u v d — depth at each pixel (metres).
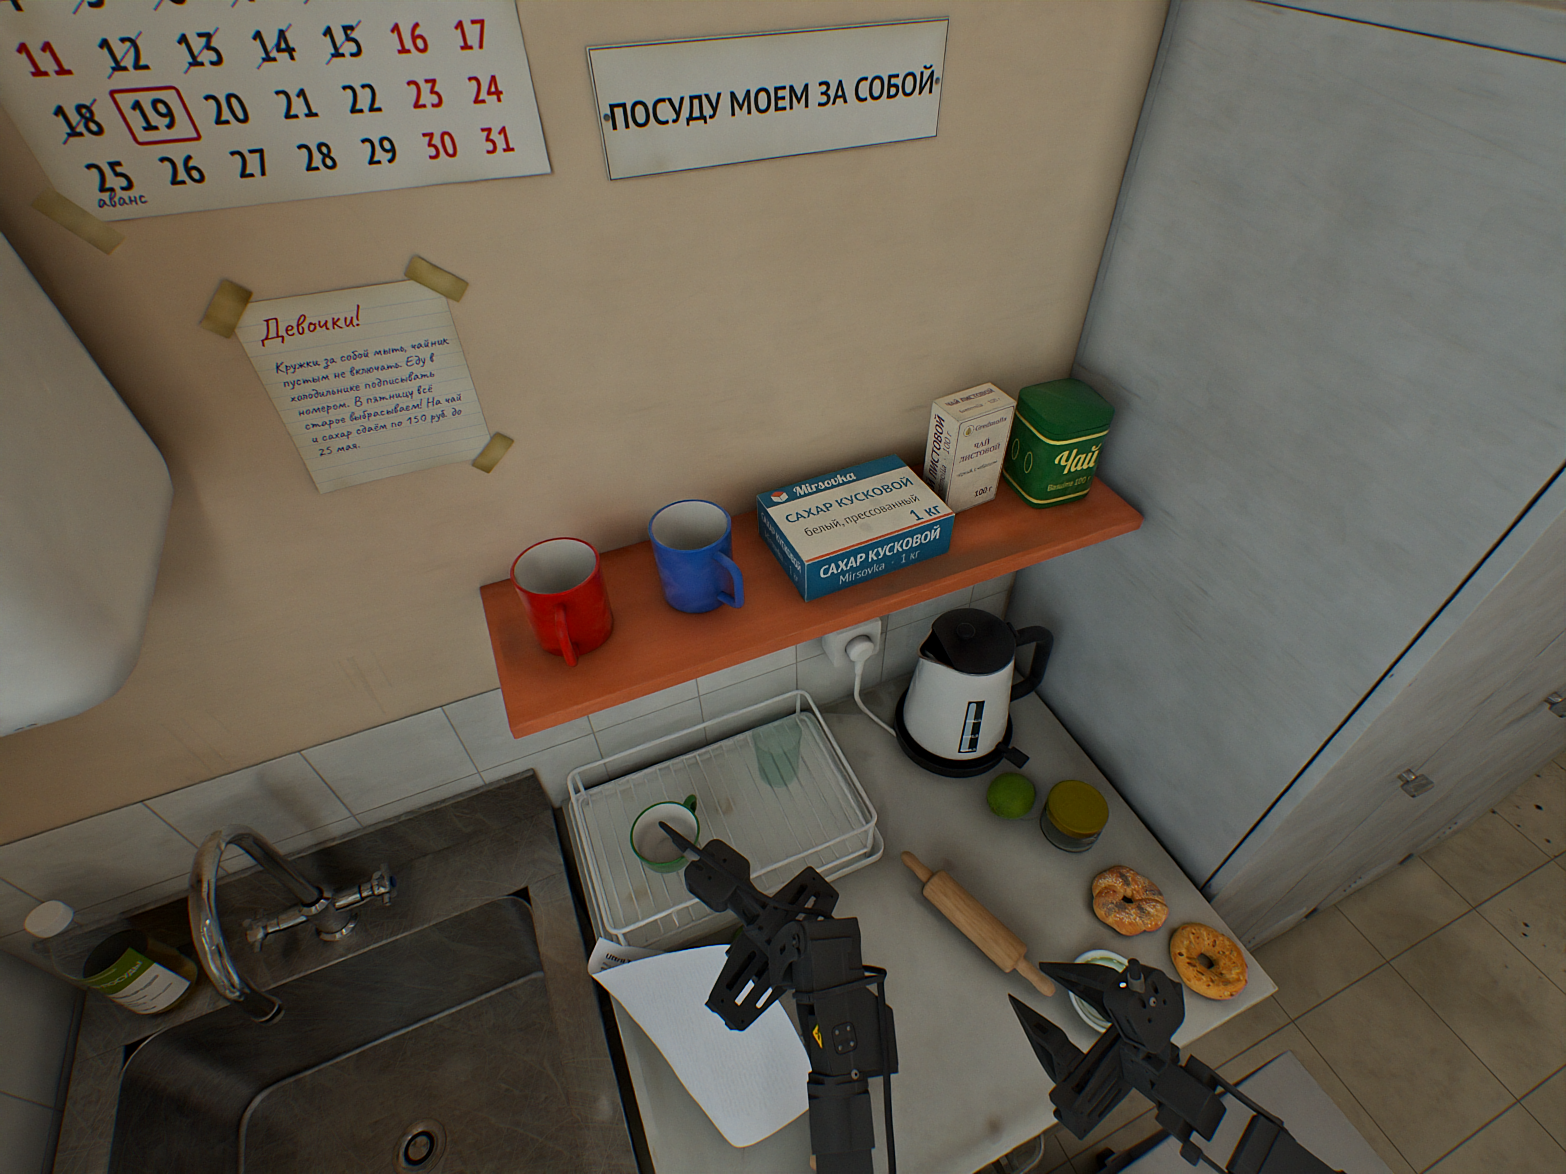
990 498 0.921
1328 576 0.736
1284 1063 0.940
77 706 0.438
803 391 0.829
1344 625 0.736
